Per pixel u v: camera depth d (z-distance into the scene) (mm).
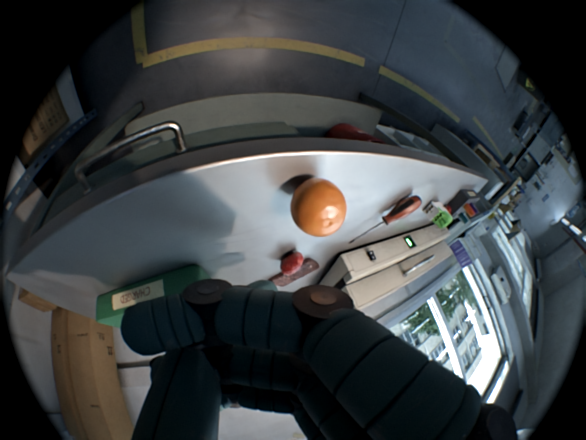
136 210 97
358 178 167
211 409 52
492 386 513
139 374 383
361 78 571
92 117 226
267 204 157
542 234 1806
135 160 132
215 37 264
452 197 325
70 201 92
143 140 392
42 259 51
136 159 133
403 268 383
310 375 71
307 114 578
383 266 337
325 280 429
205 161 101
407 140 826
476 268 1011
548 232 1545
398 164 164
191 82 394
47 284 69
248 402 86
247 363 78
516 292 763
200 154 105
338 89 621
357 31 325
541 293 1132
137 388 366
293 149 119
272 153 114
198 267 191
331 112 593
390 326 721
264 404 86
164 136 428
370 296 336
